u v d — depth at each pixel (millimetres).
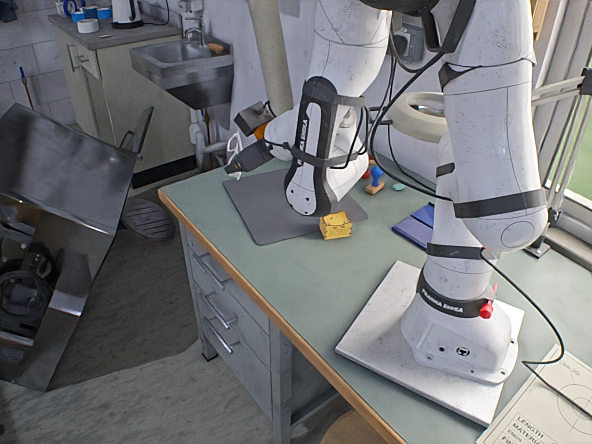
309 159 682
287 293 915
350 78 613
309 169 700
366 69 615
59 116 3276
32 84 3036
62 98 3225
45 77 3071
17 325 1384
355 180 789
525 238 527
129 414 1474
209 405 1520
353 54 594
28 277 1249
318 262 996
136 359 1662
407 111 809
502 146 519
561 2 864
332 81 615
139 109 2401
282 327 862
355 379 752
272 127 821
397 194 1236
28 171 1290
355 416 923
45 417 1438
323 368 781
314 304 892
